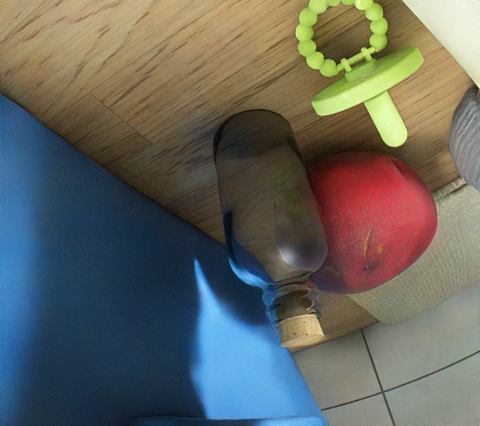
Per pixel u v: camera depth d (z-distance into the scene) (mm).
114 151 189
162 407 104
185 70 169
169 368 126
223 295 204
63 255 126
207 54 167
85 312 114
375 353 436
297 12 163
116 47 156
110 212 170
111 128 180
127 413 90
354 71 159
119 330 122
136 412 93
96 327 113
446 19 91
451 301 436
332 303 372
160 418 79
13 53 147
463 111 204
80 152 181
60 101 166
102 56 157
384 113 159
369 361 431
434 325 425
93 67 159
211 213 233
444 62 197
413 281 360
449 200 264
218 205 230
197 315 170
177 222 218
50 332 94
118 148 188
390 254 172
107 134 182
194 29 159
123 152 190
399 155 236
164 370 123
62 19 144
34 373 76
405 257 177
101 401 87
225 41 165
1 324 79
